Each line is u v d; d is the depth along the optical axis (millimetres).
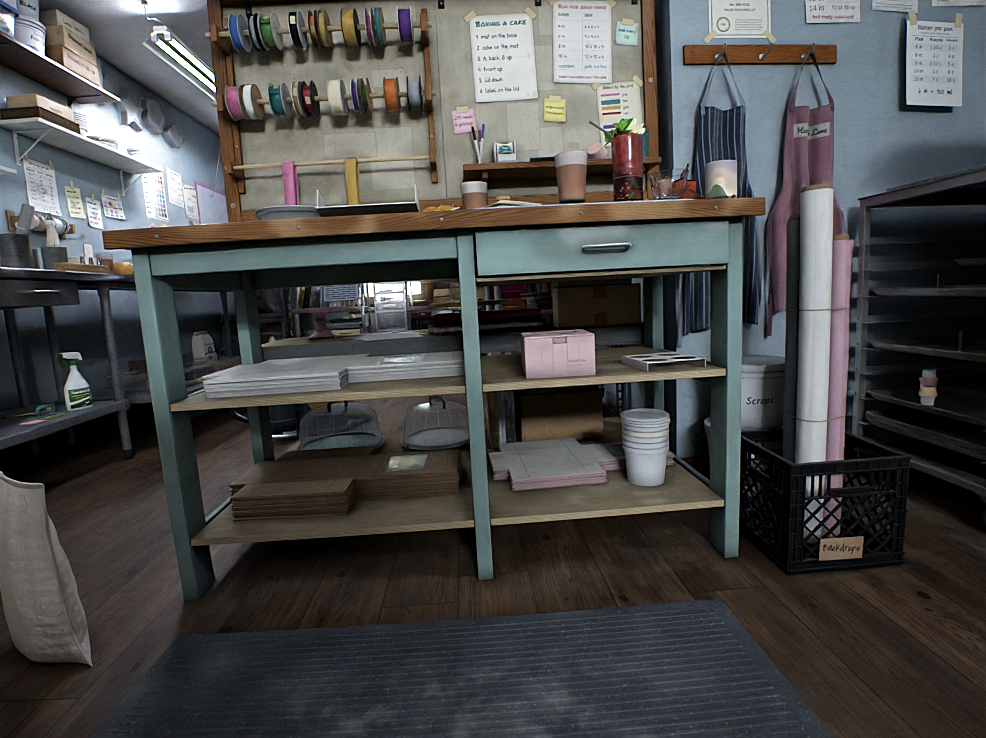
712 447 1328
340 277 1698
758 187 1704
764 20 1632
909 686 835
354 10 1509
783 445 1371
